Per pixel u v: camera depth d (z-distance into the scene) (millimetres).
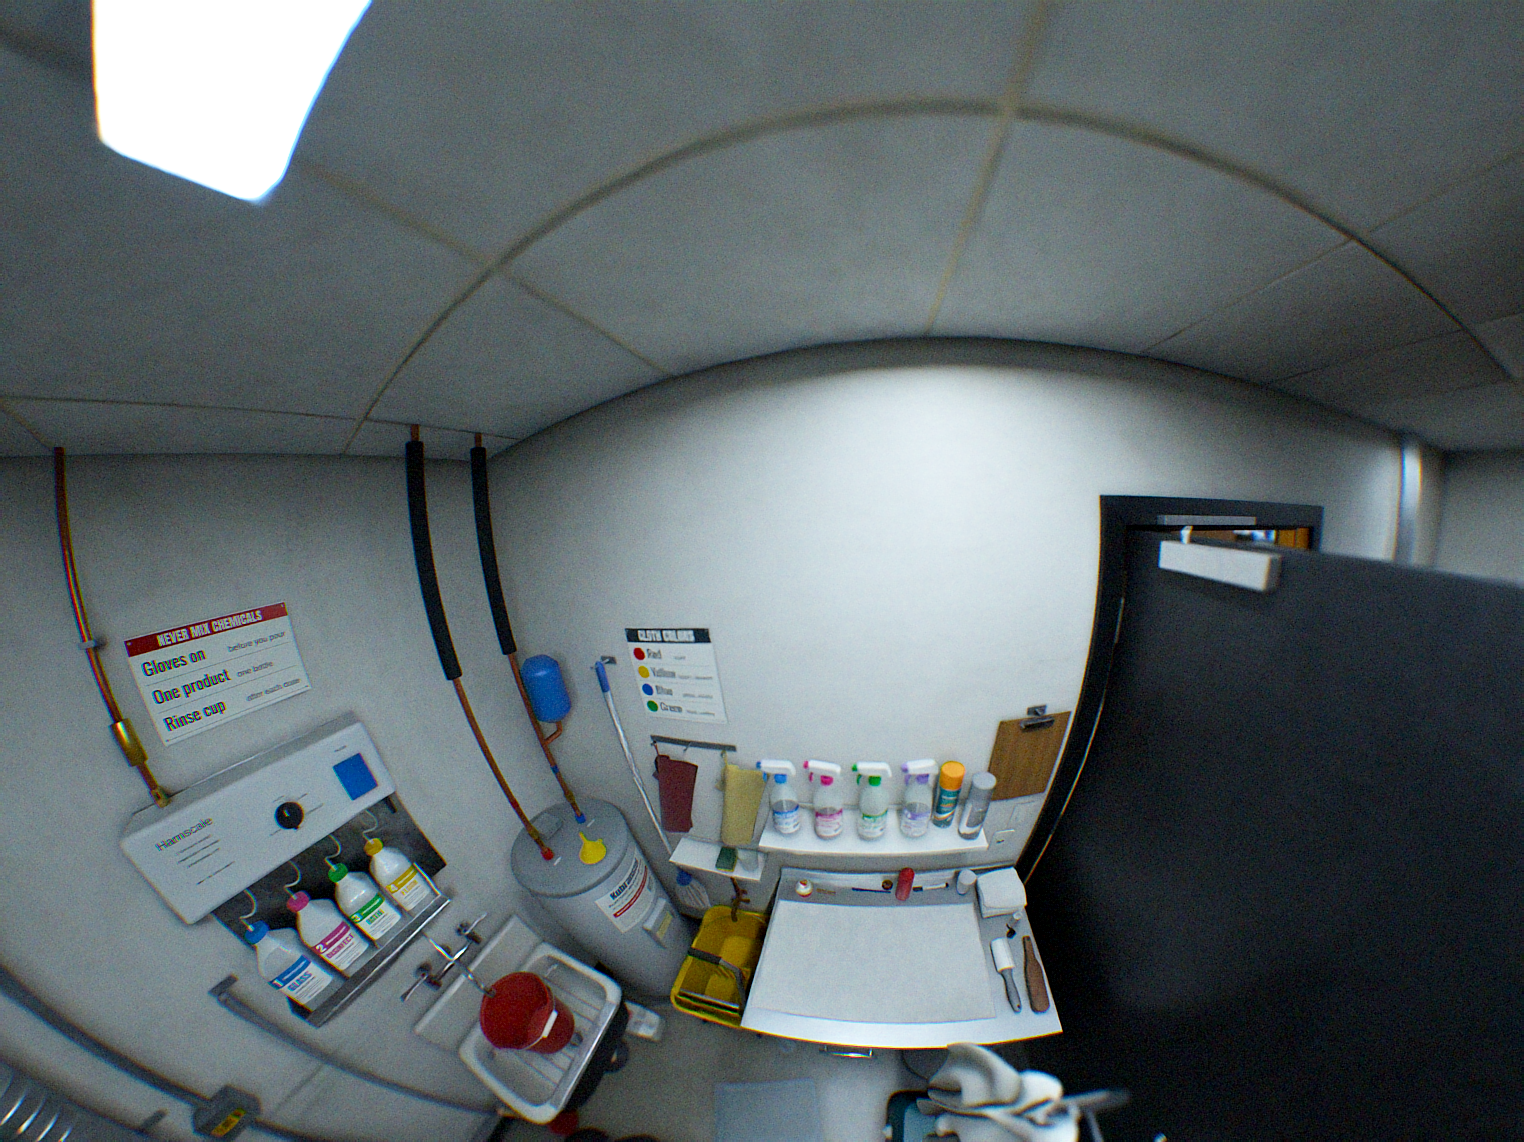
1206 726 299
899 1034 368
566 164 132
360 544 501
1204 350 311
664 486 781
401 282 163
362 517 502
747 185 208
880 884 890
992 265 315
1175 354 374
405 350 272
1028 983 383
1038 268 293
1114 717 580
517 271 244
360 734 389
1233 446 397
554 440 827
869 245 313
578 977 661
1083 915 454
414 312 216
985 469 620
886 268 362
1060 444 562
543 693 856
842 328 556
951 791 692
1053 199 166
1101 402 508
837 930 730
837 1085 439
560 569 910
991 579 665
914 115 114
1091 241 204
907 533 688
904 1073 444
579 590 907
